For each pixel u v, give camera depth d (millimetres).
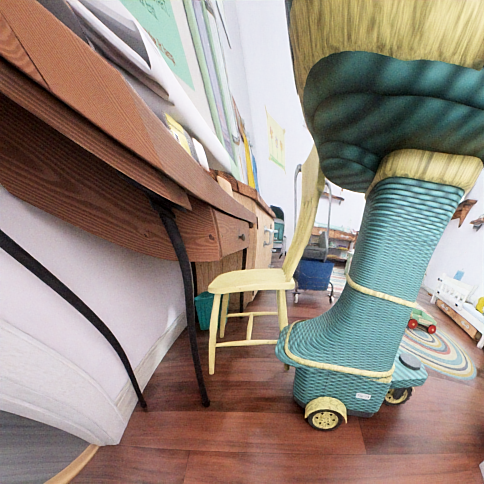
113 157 299
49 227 510
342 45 256
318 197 475
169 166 299
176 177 309
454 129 279
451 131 281
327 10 253
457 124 276
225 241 513
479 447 973
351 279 557
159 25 726
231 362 1063
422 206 334
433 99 260
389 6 237
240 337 1221
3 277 441
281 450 799
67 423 531
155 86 361
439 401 1131
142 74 364
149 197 329
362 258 454
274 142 2772
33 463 586
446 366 1422
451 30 238
